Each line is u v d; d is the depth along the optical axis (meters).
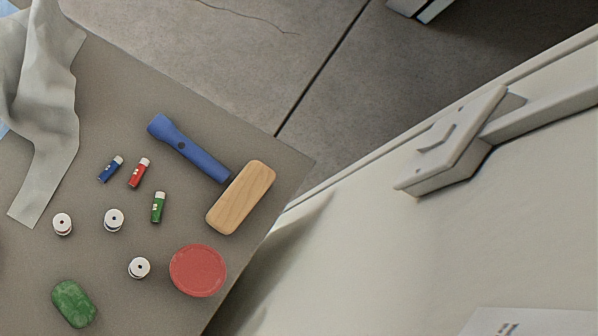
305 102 1.836
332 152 1.797
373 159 0.817
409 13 1.839
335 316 0.583
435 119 0.680
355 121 1.809
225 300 1.147
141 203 0.904
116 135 0.930
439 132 0.552
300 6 1.897
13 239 0.913
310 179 1.788
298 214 1.039
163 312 0.869
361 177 0.820
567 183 0.393
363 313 0.528
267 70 1.867
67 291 0.858
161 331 0.864
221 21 1.915
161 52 1.915
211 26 1.915
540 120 0.459
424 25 1.847
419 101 1.801
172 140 0.895
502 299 0.366
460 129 0.523
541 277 0.351
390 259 0.550
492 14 1.832
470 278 0.410
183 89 0.934
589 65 0.482
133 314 0.872
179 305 0.869
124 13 1.955
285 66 1.864
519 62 1.796
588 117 0.429
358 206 0.746
